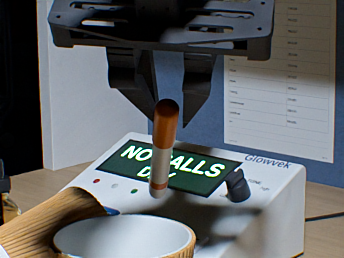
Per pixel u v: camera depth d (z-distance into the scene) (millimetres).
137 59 564
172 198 821
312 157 1094
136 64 561
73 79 1181
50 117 1161
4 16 4663
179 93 1248
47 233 668
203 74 551
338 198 1021
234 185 771
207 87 551
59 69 1159
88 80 1202
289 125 1112
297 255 829
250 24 523
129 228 612
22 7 5462
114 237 612
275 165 815
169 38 520
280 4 1090
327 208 982
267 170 812
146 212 813
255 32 518
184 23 527
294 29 1081
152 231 607
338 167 1068
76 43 551
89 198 702
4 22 4670
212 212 780
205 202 798
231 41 518
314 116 1081
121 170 896
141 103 594
